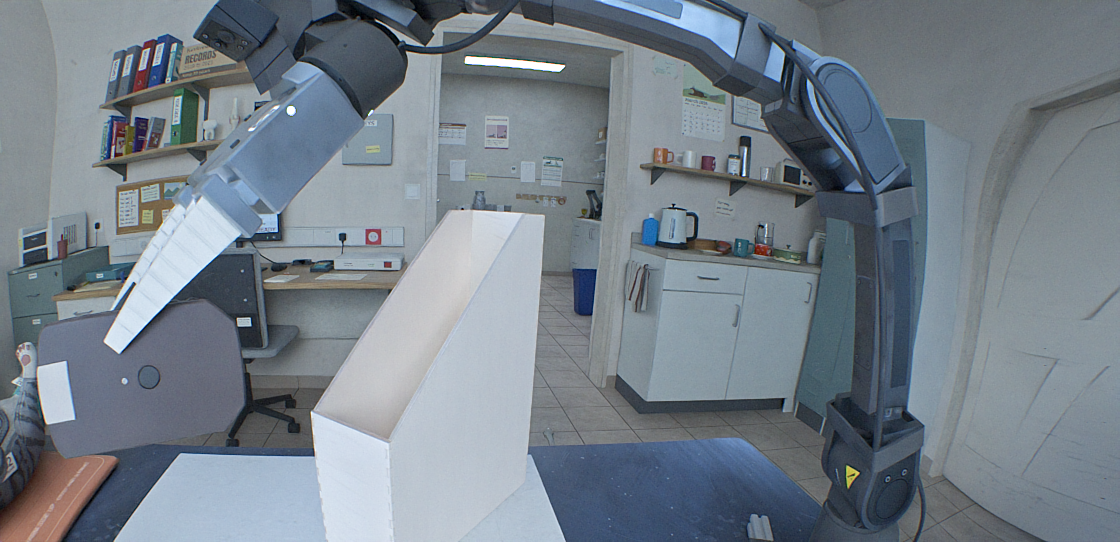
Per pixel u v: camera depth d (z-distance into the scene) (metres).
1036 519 1.333
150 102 2.137
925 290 1.673
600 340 2.975
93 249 2.199
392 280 2.060
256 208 0.236
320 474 0.418
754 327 2.525
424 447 0.397
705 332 2.496
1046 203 1.314
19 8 1.664
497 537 0.489
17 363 2.003
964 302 1.678
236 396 0.253
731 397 2.652
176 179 2.315
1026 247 1.367
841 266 2.249
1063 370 1.272
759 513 0.533
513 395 0.513
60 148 2.066
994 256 1.490
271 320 2.582
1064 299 1.275
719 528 0.509
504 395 0.496
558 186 7.031
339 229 2.492
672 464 0.646
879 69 1.929
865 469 0.307
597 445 0.694
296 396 2.699
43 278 1.872
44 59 1.784
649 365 2.553
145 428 0.226
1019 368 1.408
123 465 0.551
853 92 0.211
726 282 2.420
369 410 0.458
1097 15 1.219
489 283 0.428
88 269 2.161
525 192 7.006
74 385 0.199
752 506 0.548
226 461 0.589
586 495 0.572
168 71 1.883
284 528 0.477
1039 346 1.331
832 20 2.183
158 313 0.223
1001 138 1.352
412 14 0.252
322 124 0.227
